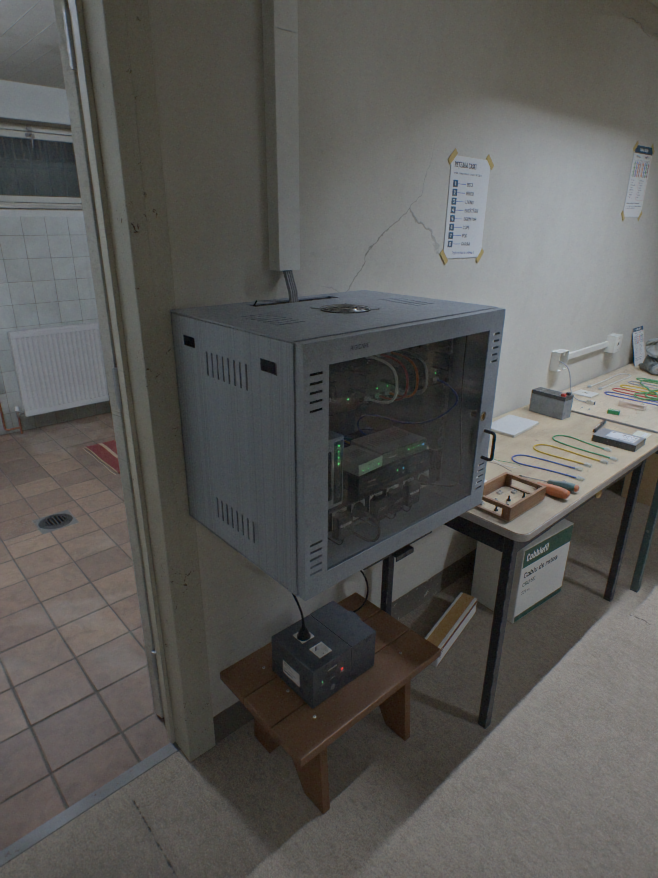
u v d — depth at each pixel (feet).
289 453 3.160
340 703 4.702
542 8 5.690
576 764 5.252
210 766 5.207
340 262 4.795
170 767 5.194
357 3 4.194
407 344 3.404
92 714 5.750
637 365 10.037
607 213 7.951
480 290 6.339
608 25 6.610
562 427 6.960
